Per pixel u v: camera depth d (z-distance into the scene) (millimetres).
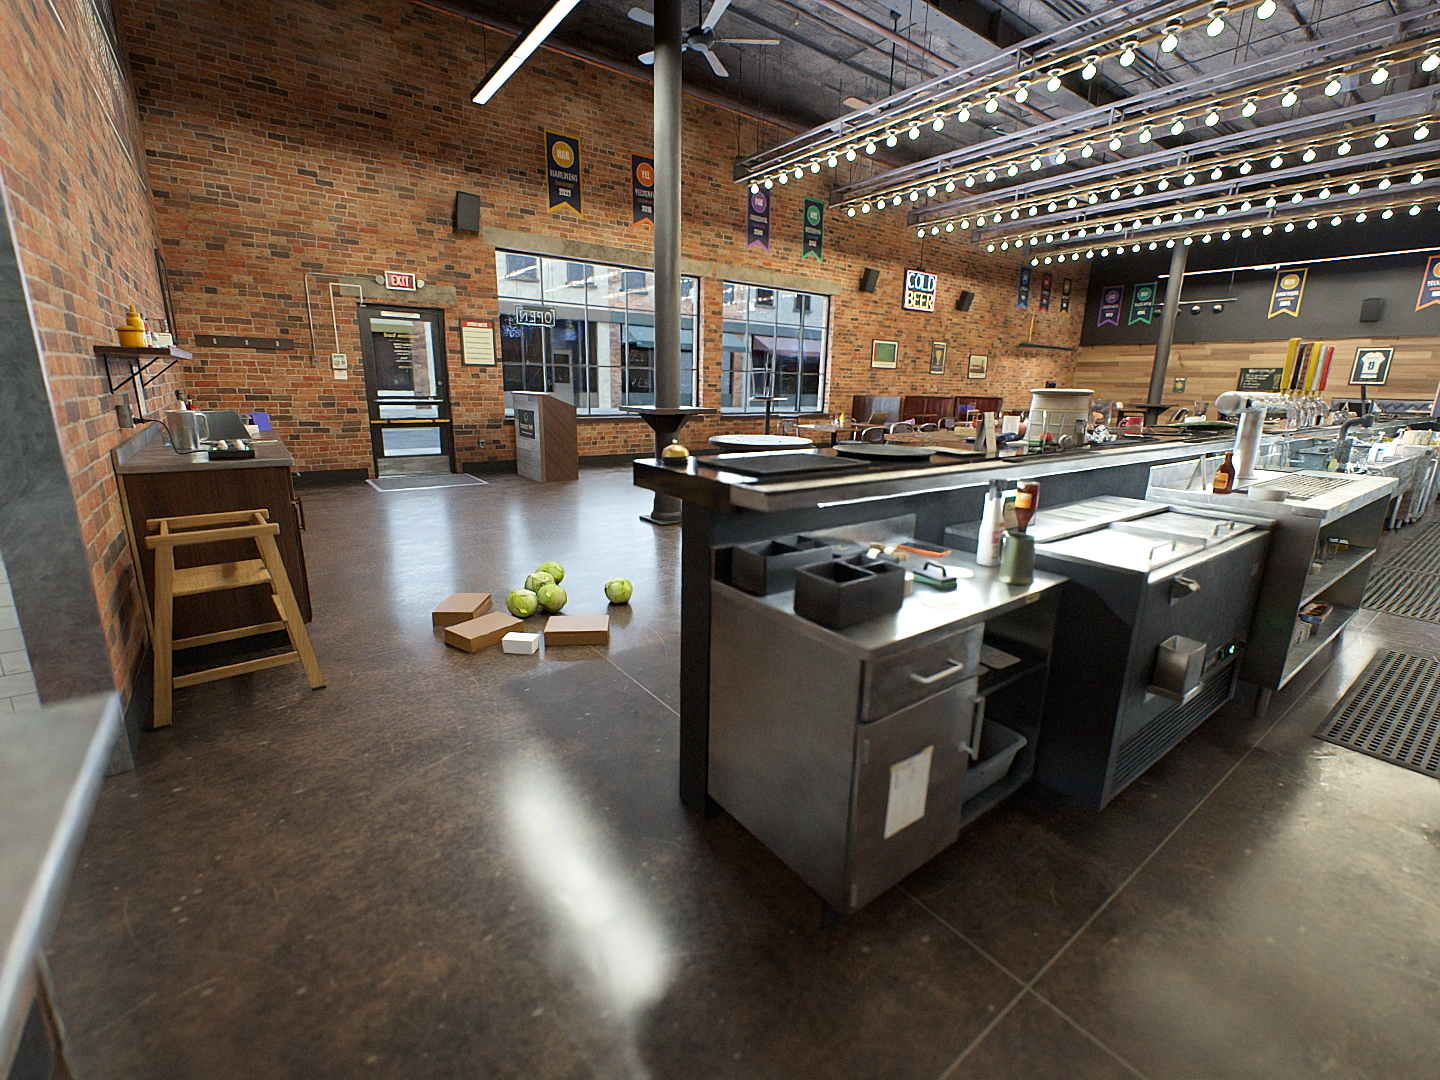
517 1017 1324
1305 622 3086
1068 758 1937
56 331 2050
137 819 1880
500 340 8621
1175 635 1982
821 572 1548
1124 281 17151
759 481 1611
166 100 6258
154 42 6131
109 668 2021
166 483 2689
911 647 1407
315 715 2472
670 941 1512
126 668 2279
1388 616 3859
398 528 5498
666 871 1727
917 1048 1280
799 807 1555
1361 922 1611
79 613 1953
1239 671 2619
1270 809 2042
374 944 1486
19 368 1776
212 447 2978
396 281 7704
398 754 2230
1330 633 3087
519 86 8130
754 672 1634
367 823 1885
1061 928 1573
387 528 5489
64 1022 1293
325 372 7500
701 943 1508
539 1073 1219
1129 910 1632
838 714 1403
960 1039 1300
